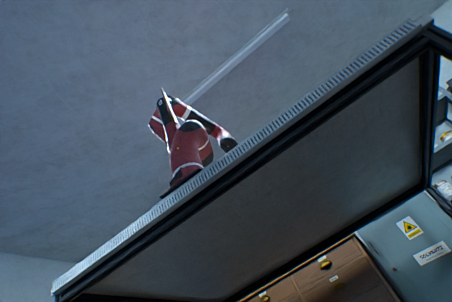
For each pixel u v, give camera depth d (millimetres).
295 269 2119
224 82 2691
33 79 2101
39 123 2351
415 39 826
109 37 2073
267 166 1048
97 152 2758
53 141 2511
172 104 1661
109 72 2251
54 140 2508
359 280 1886
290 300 2064
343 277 1943
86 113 2432
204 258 1429
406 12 2868
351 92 861
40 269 3528
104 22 1990
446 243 1808
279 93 3049
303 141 1016
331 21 2640
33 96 2183
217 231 1273
